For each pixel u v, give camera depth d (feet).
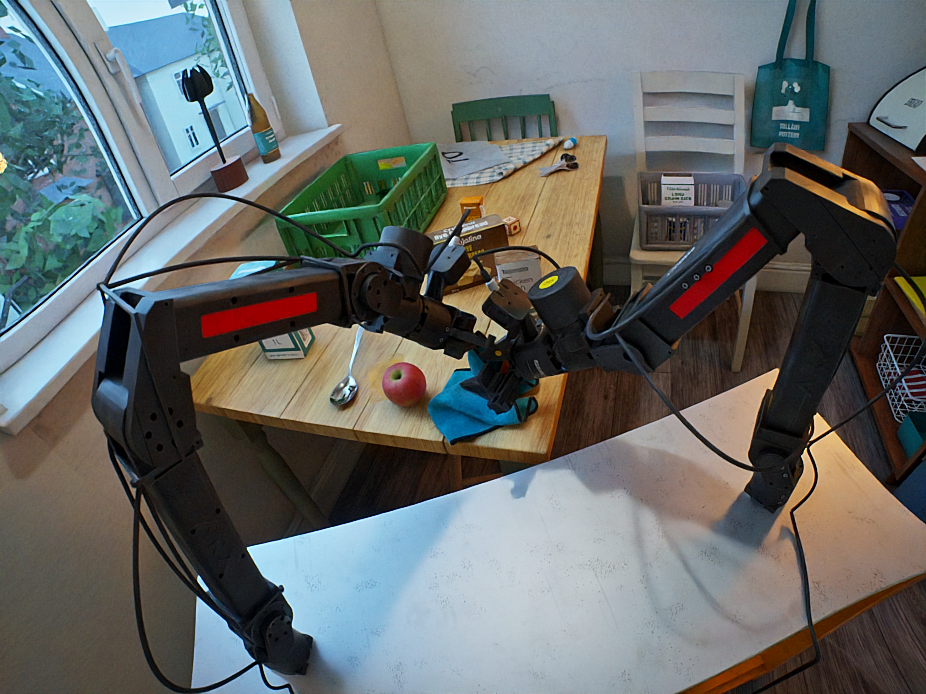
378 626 1.694
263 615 1.372
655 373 5.643
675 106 5.168
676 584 1.581
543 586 1.710
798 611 1.348
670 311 1.440
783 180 0.947
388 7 5.284
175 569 1.136
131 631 2.648
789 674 1.430
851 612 1.764
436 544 1.942
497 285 1.874
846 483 1.648
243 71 4.162
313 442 4.854
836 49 4.064
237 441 3.840
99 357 1.030
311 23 4.225
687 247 4.760
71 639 2.293
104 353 1.015
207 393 3.063
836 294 1.067
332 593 1.833
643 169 5.521
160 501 1.064
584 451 2.148
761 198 1.057
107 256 3.078
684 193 4.932
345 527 2.080
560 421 5.420
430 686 1.475
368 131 5.487
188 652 3.091
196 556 1.163
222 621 1.767
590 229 3.647
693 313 1.394
